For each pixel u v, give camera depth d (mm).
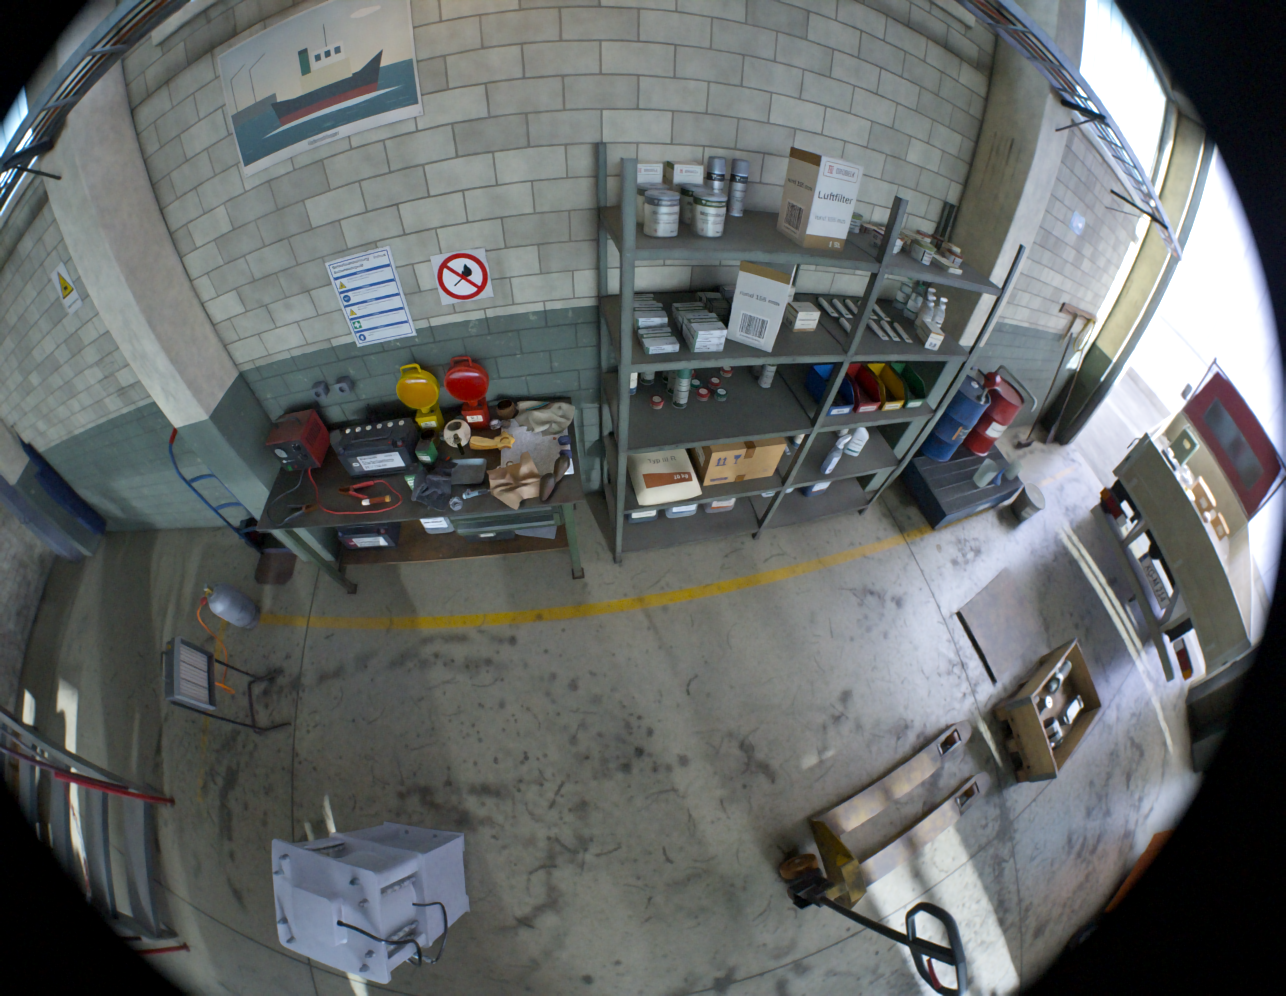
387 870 676
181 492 1947
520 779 1454
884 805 1133
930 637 1767
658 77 934
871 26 693
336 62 681
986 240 1167
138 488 1804
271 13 440
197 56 408
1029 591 1805
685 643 1923
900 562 2137
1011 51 495
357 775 1360
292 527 1415
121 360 1109
